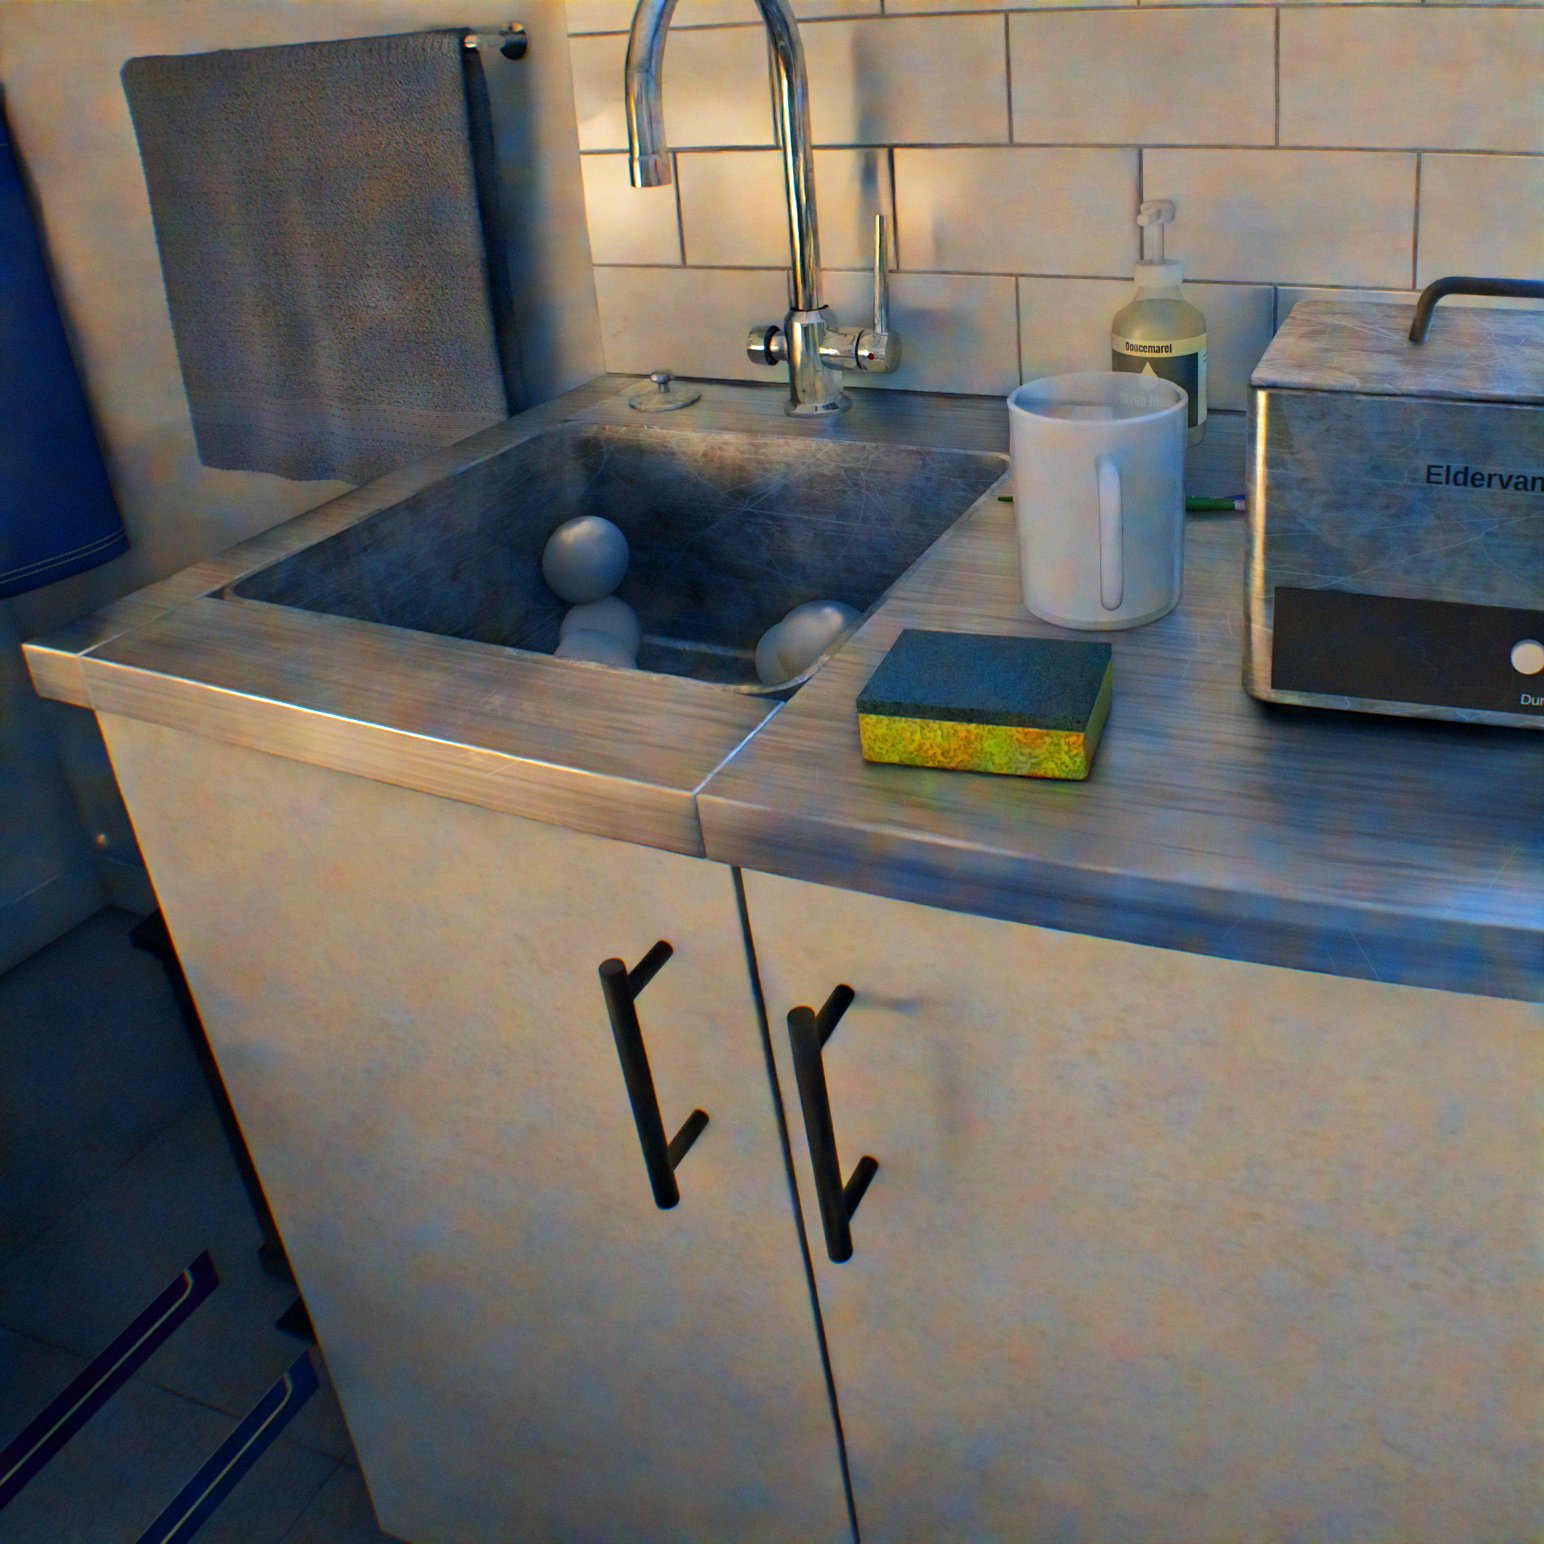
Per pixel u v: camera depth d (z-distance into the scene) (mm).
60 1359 1105
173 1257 1194
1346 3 864
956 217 995
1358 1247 509
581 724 560
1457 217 884
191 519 1397
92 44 1225
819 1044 511
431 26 1091
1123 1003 502
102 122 1254
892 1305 614
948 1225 579
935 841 479
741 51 1005
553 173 1099
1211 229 939
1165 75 914
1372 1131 487
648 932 574
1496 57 844
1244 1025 488
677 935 568
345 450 1186
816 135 1008
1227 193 927
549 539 937
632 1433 738
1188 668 601
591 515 1021
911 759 526
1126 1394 584
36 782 1622
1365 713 556
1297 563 525
